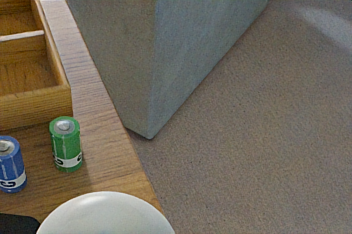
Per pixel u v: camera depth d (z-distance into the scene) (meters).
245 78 1.671
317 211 1.411
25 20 0.588
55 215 0.273
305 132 1.565
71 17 0.609
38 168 0.487
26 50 0.542
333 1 1.939
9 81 0.535
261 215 1.388
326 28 1.848
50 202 0.468
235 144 1.515
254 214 1.387
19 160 0.443
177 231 1.338
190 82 1.537
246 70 1.692
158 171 1.437
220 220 1.368
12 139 0.441
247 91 1.639
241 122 1.565
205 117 1.563
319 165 1.500
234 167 1.468
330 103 1.643
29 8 0.594
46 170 0.486
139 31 1.169
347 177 1.485
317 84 1.685
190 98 1.601
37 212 0.461
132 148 0.510
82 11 1.220
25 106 0.492
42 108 0.502
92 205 0.266
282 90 1.656
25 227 0.443
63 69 0.506
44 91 0.487
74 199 0.282
